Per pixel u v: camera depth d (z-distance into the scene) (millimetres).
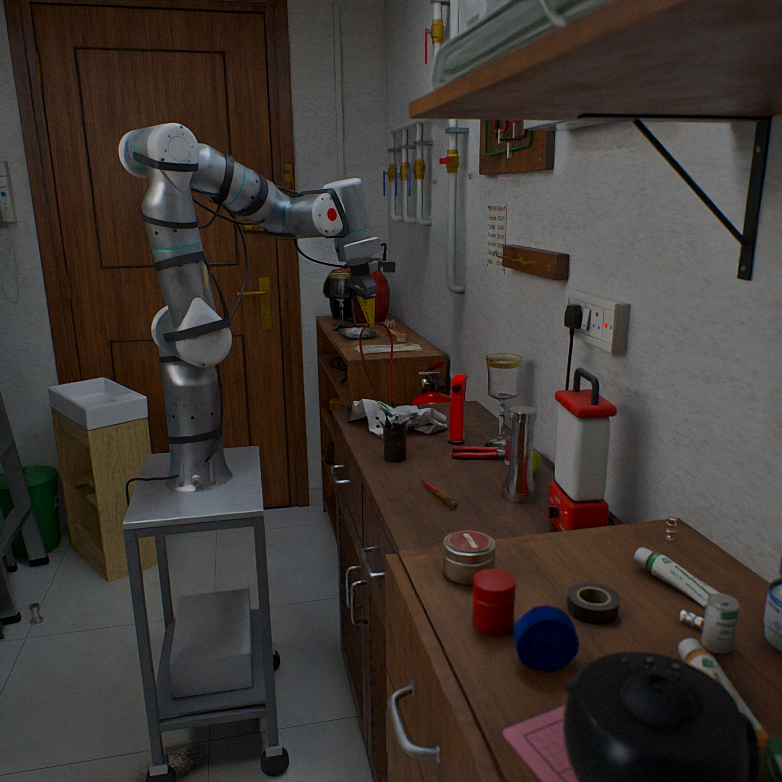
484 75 592
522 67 517
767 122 861
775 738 615
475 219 1925
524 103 708
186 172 1417
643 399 1178
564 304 1438
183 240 1450
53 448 2937
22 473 2642
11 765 1786
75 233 2744
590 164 1297
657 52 453
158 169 1385
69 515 2863
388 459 1559
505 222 1712
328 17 2728
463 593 901
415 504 1346
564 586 915
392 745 1052
